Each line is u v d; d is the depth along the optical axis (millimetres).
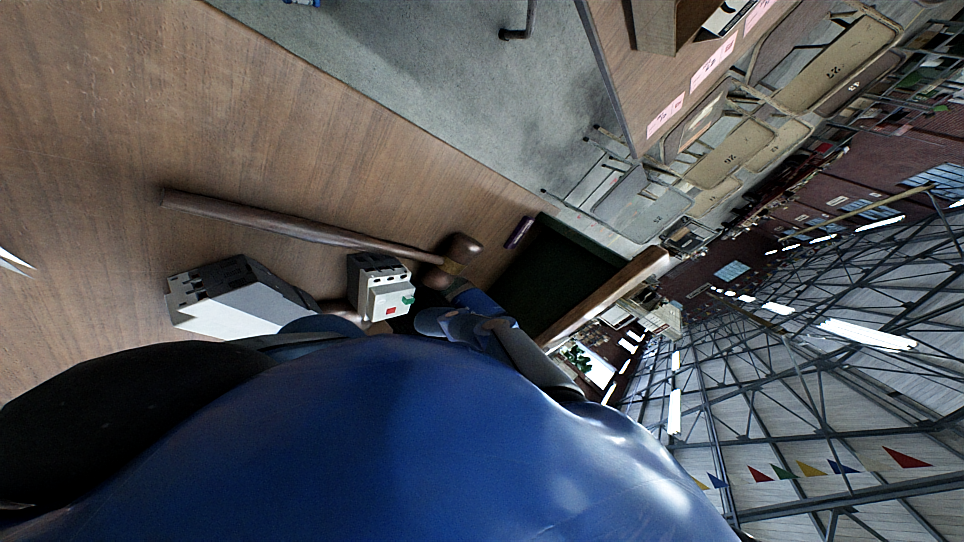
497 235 397
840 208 13172
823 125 6217
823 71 1231
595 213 1573
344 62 719
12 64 98
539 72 1065
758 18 537
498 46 901
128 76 113
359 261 260
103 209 142
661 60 479
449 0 736
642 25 378
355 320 328
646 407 11917
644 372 17113
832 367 8867
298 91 147
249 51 126
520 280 513
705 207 2232
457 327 111
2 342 165
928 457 4989
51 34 97
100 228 147
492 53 909
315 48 668
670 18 343
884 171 9335
